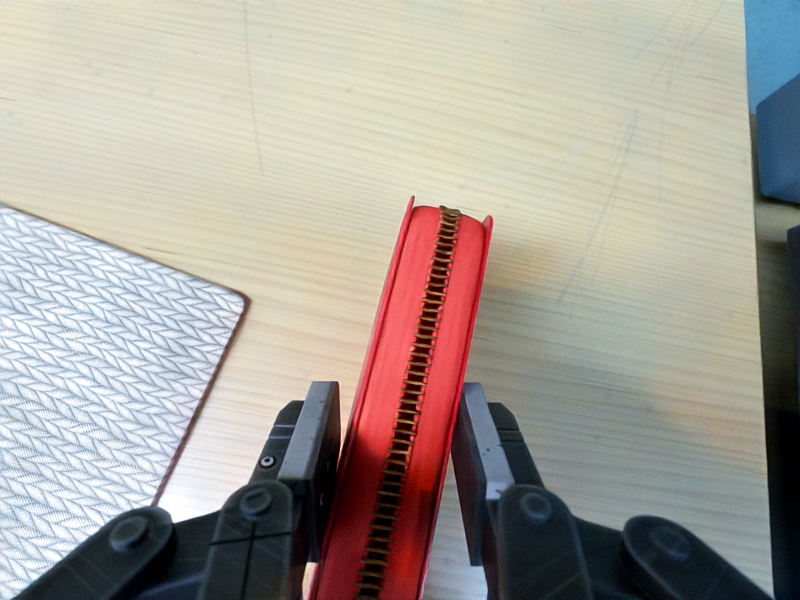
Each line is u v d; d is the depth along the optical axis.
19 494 0.172
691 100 0.251
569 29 0.259
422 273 0.106
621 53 0.257
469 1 0.260
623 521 0.188
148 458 0.178
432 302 0.104
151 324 0.193
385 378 0.099
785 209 0.400
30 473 0.174
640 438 0.198
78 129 0.221
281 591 0.057
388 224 0.218
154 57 0.235
